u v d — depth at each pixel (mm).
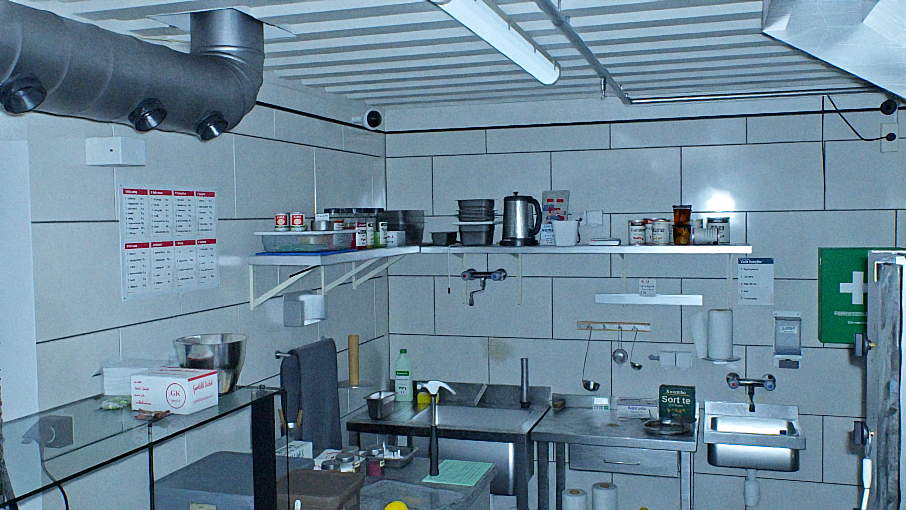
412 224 3876
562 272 3915
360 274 3872
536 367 3977
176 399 1901
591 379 3899
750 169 3638
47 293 2063
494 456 3554
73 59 1632
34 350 2011
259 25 2295
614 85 3148
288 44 2624
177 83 1946
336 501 2185
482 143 4002
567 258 3904
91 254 2208
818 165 3553
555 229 3601
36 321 2030
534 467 4005
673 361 3735
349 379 3545
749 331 3673
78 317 2163
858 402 3552
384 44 2567
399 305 4176
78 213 2162
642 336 3816
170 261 2521
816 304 3584
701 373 3745
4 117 2003
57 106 1677
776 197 3611
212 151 2737
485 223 3709
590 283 3877
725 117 3658
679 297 3729
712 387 3733
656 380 3807
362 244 3270
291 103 3243
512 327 4003
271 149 3098
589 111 3838
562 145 3884
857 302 3413
